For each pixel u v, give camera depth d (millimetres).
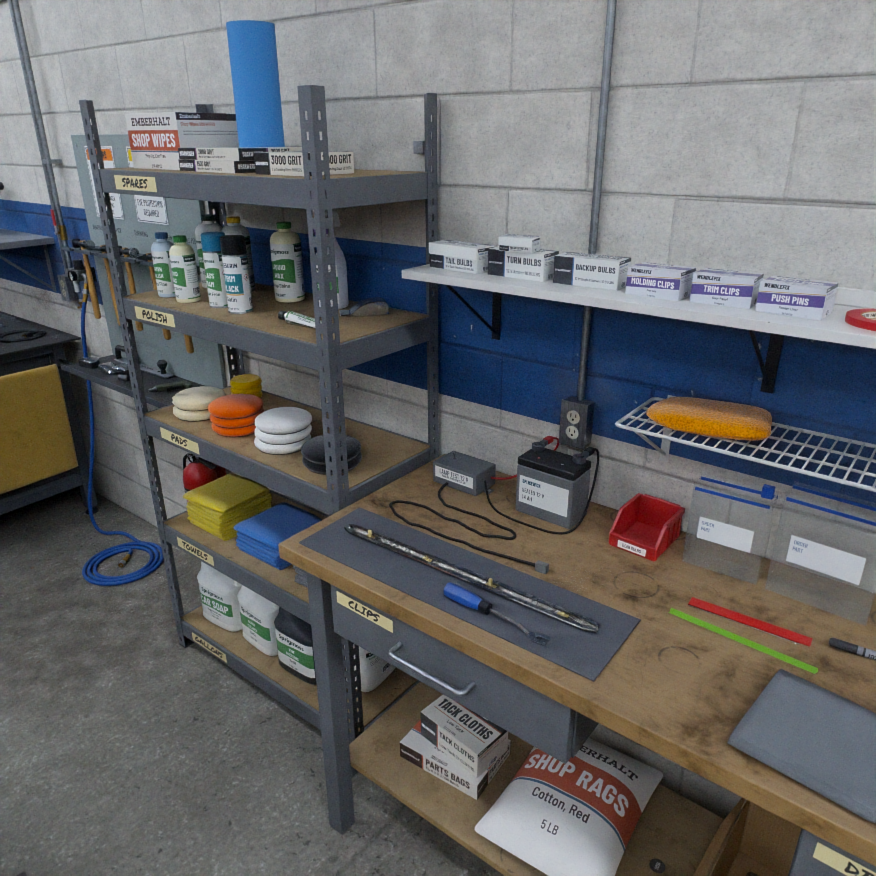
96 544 3244
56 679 2438
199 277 2490
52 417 3110
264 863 1818
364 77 1799
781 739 1025
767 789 976
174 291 2081
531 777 1664
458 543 1566
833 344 1319
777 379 1401
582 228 1558
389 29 1708
